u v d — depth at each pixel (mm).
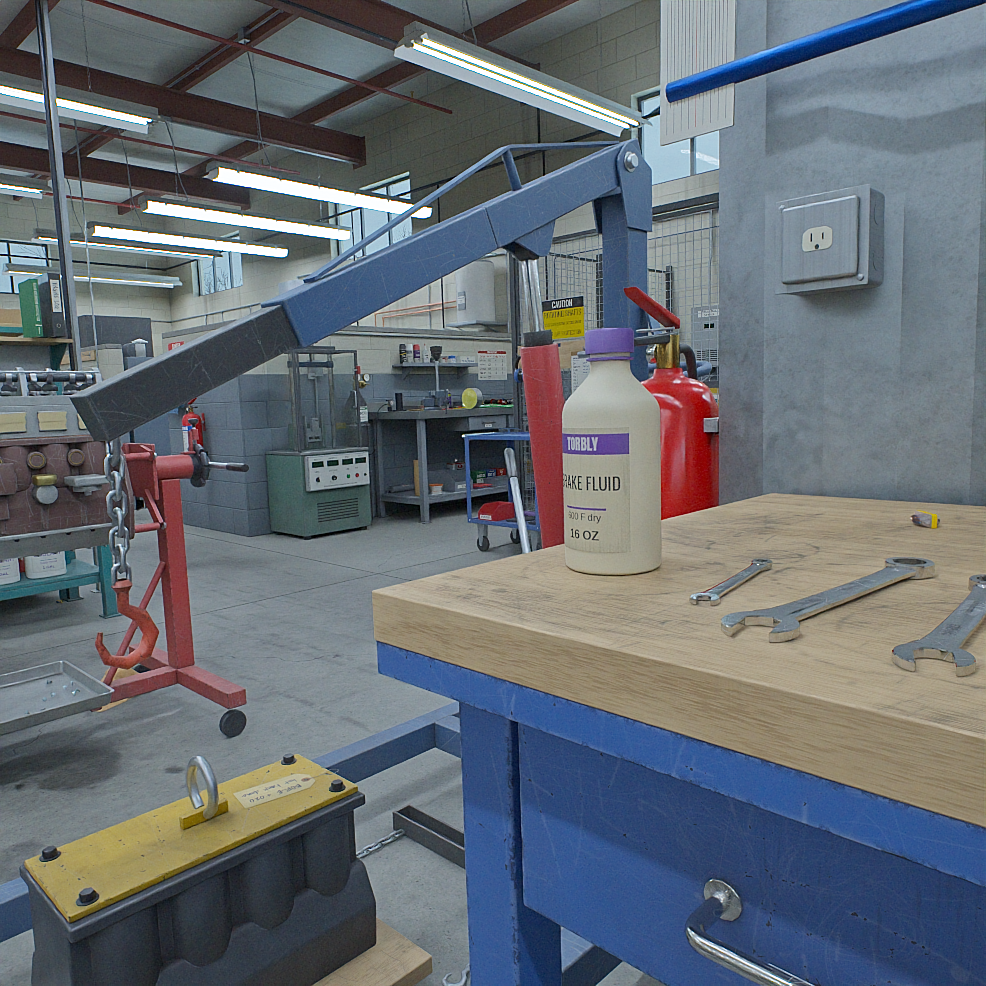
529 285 1613
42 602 4167
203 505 6490
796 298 965
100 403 1014
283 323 1194
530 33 7211
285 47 7286
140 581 4594
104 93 7456
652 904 448
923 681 349
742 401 1041
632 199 1784
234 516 6141
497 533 5805
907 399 915
